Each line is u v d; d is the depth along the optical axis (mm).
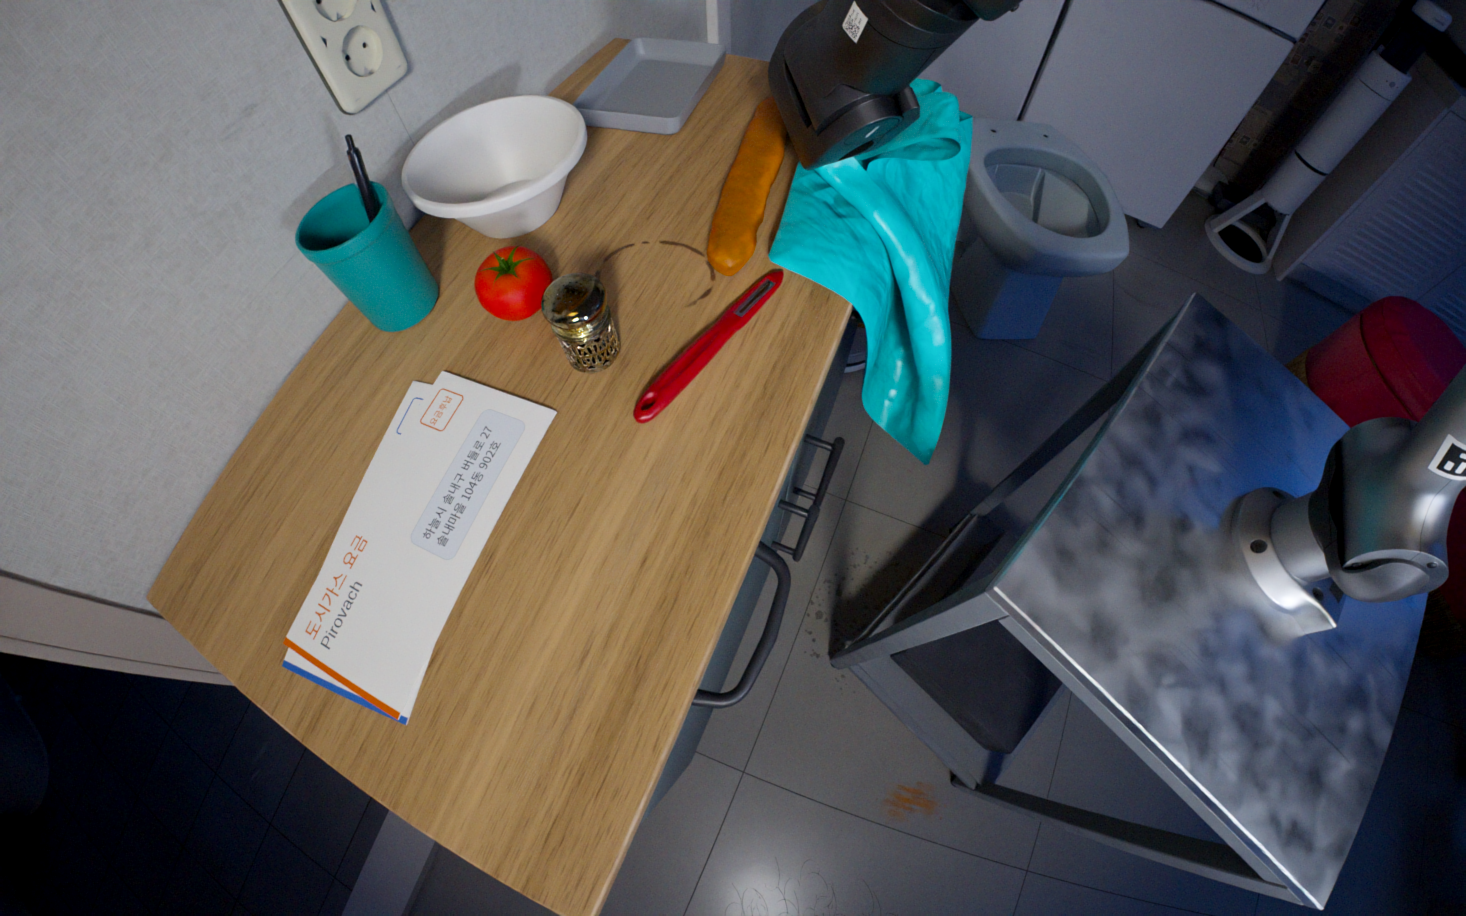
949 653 810
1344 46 1176
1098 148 1429
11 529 204
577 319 324
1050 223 1227
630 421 363
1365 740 280
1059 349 1372
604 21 580
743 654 1048
